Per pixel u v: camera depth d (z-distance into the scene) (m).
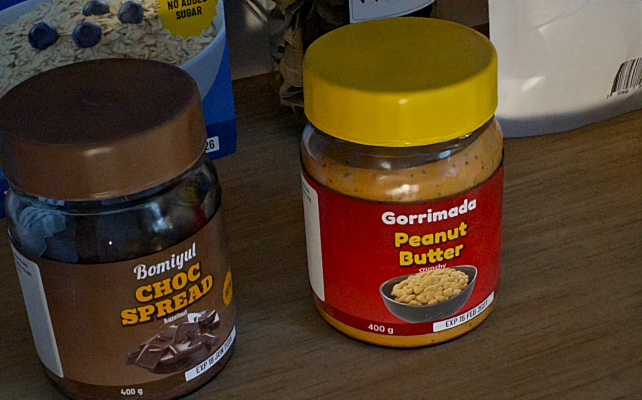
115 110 0.374
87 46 0.515
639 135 0.573
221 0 0.535
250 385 0.422
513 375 0.418
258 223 0.521
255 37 0.678
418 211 0.395
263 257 0.496
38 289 0.388
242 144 0.590
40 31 0.502
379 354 0.433
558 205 0.519
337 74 0.392
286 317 0.457
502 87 0.567
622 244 0.489
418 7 0.547
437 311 0.420
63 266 0.375
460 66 0.392
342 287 0.424
